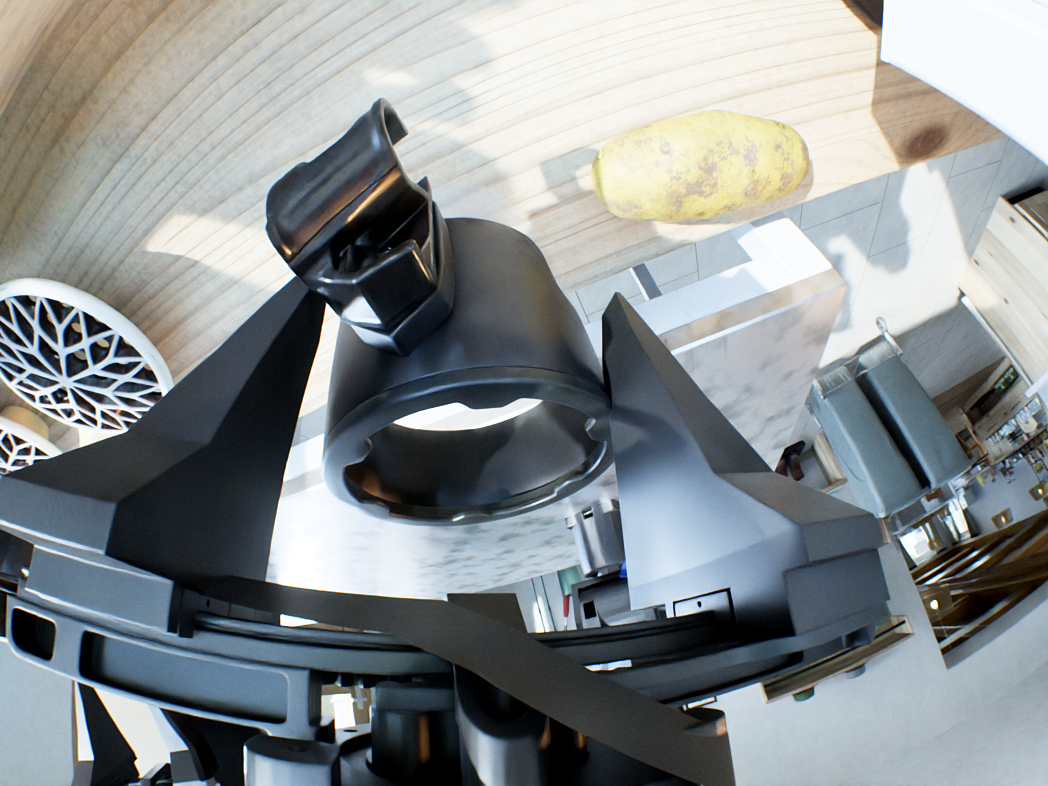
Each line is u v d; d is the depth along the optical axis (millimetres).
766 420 332
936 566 8647
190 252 149
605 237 201
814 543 56
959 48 67
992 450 3813
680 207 155
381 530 342
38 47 56
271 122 121
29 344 111
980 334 2443
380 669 54
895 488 1531
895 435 1720
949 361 2686
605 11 116
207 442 54
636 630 68
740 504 70
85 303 115
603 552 371
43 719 564
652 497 96
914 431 1572
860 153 178
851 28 121
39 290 100
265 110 117
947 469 1413
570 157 163
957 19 61
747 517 68
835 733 2157
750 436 352
